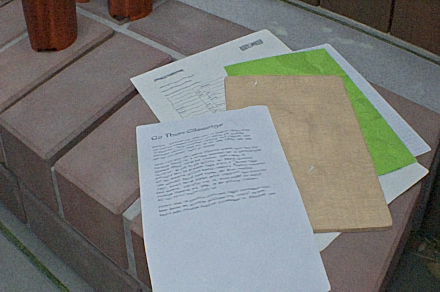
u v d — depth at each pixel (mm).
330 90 570
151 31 673
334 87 575
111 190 458
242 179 463
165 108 548
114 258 480
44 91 572
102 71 603
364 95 572
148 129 521
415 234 645
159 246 416
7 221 653
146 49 641
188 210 439
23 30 683
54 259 611
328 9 691
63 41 635
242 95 559
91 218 476
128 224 442
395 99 571
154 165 481
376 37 684
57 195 516
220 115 533
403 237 459
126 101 578
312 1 701
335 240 420
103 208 452
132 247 455
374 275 393
